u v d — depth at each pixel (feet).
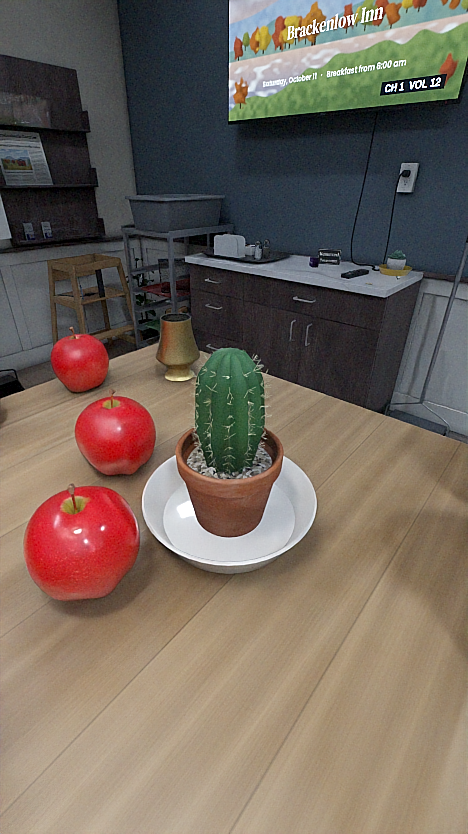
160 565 1.053
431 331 6.673
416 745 0.721
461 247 5.942
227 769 0.690
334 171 6.697
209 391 0.924
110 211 9.621
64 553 0.819
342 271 6.340
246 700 0.782
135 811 0.644
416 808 0.649
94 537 0.842
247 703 0.777
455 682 0.812
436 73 5.033
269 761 0.700
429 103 5.197
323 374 6.592
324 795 0.662
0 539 1.125
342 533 1.151
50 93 7.786
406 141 5.873
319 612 0.941
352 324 5.907
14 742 0.721
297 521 1.150
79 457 1.456
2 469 1.394
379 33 5.249
